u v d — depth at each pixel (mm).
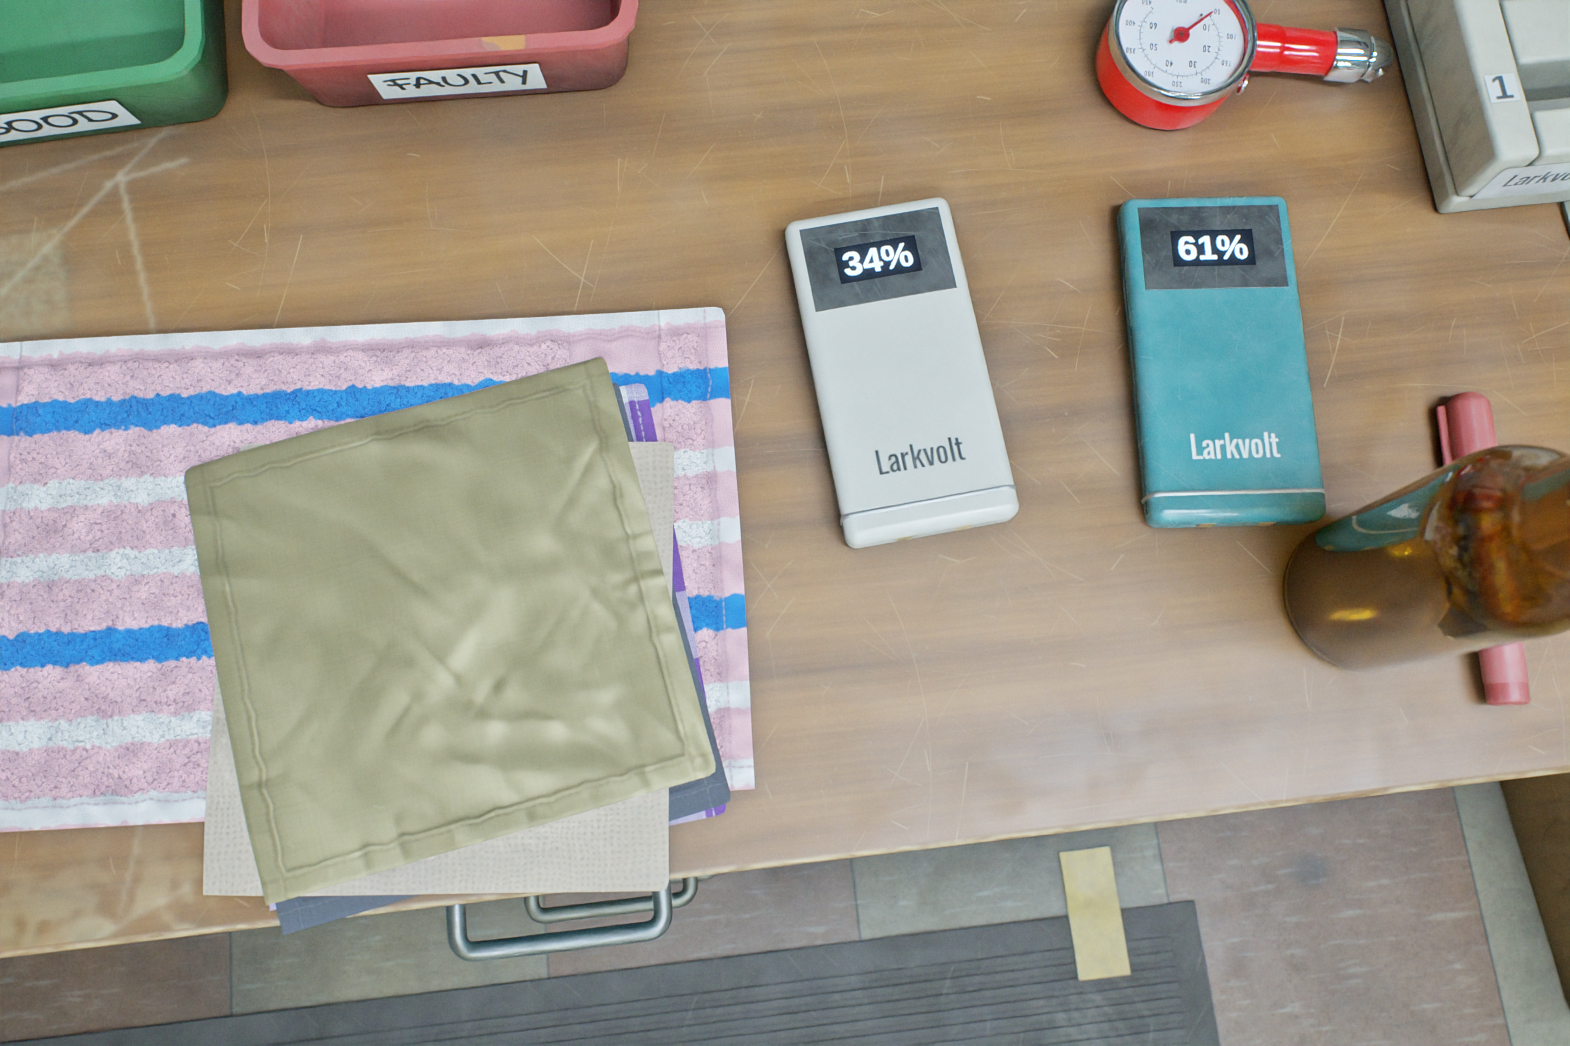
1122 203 530
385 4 546
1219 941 1204
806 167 534
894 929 1205
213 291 519
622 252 524
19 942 460
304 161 533
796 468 503
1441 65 513
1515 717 482
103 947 1198
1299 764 477
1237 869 1219
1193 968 1195
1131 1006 1186
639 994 1188
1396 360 515
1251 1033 1185
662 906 571
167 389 505
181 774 470
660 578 484
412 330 511
